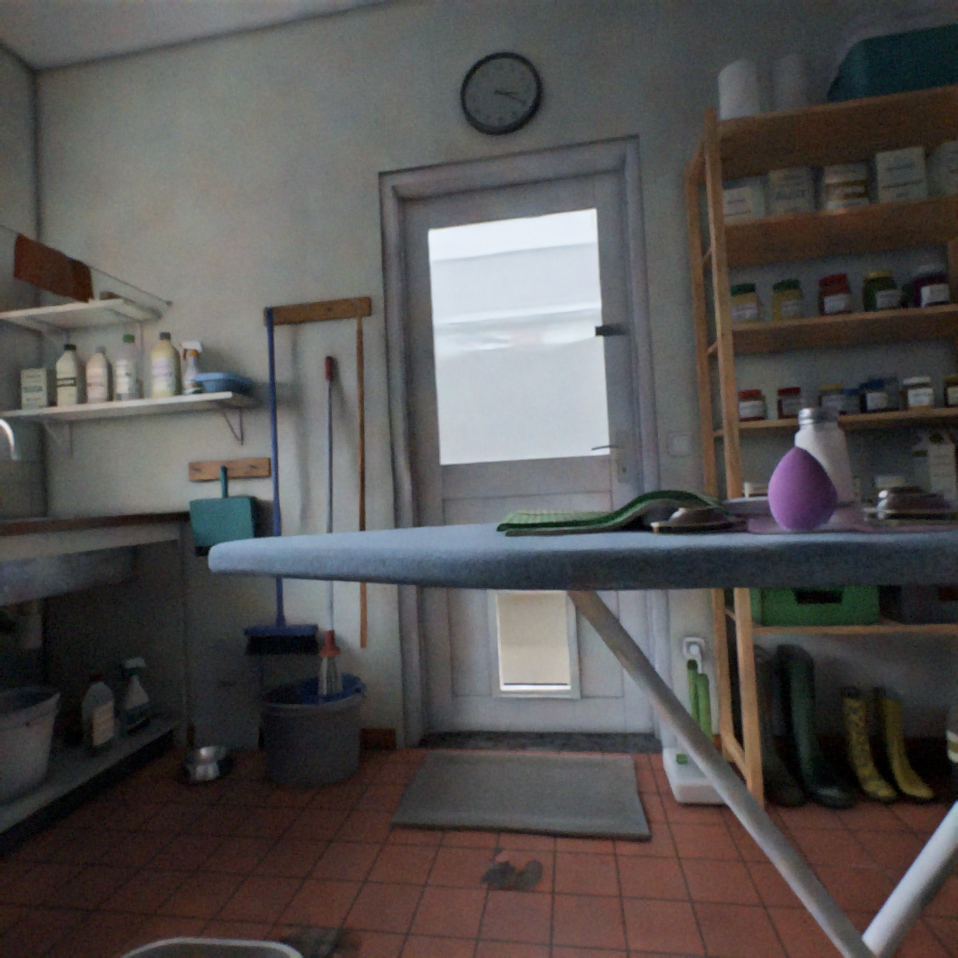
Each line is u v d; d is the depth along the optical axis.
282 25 2.249
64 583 1.850
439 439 2.241
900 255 1.869
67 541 1.748
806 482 0.381
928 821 1.498
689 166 1.913
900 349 1.861
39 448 2.356
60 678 2.308
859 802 1.601
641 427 2.053
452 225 2.261
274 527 2.122
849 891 1.262
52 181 2.402
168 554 2.244
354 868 1.428
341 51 2.205
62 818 1.733
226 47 2.286
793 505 0.384
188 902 1.336
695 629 1.942
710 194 1.663
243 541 0.618
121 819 1.711
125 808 1.773
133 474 2.305
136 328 2.312
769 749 1.729
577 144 2.059
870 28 1.629
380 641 2.120
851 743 1.734
